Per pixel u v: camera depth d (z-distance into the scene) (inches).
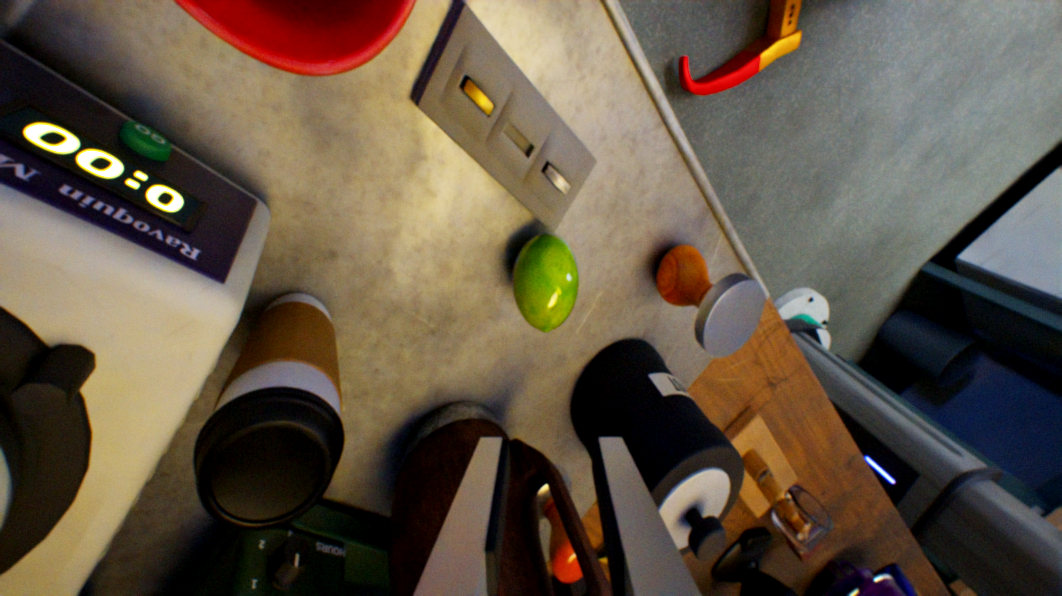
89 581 12.73
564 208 12.04
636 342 16.40
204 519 13.19
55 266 5.87
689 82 52.31
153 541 12.90
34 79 7.28
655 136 13.20
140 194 6.99
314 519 13.55
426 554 11.25
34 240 5.75
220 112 9.19
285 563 11.50
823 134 66.50
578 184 11.88
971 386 97.27
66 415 6.54
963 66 70.30
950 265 90.40
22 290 5.88
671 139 13.46
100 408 6.76
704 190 14.66
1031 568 52.06
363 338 12.51
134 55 8.47
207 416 11.86
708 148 59.97
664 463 12.81
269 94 9.32
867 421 63.10
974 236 88.94
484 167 10.73
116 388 6.72
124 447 7.13
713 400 20.56
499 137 10.34
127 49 8.42
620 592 2.92
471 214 12.07
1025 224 83.66
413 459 13.32
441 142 10.95
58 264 5.88
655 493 12.77
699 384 19.62
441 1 9.70
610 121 12.43
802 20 56.74
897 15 61.81
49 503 7.00
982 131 78.50
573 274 11.84
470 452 12.69
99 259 6.04
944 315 102.35
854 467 29.09
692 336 17.99
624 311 15.94
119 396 6.78
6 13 7.89
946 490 56.34
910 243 86.28
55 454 6.72
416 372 13.70
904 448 59.72
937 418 98.39
